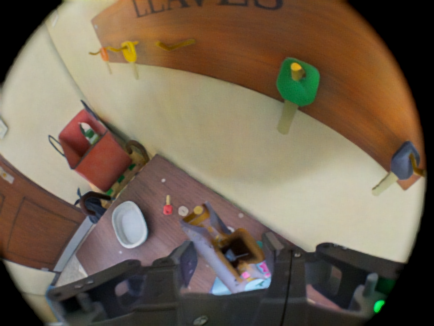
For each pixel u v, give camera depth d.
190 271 0.095
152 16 0.092
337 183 0.130
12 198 0.463
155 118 0.311
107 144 0.580
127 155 0.713
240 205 0.392
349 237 0.169
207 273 0.330
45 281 0.785
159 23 0.097
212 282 0.318
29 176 0.576
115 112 0.498
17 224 0.513
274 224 0.340
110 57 0.189
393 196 0.074
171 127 0.297
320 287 0.052
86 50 0.241
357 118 0.065
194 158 0.346
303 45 0.058
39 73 0.385
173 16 0.085
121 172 0.718
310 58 0.062
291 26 0.053
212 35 0.088
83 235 1.179
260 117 0.144
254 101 0.134
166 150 0.438
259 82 0.100
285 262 0.051
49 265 0.844
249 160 0.216
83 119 0.733
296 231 0.288
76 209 1.023
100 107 0.625
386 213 0.090
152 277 0.052
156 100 0.248
